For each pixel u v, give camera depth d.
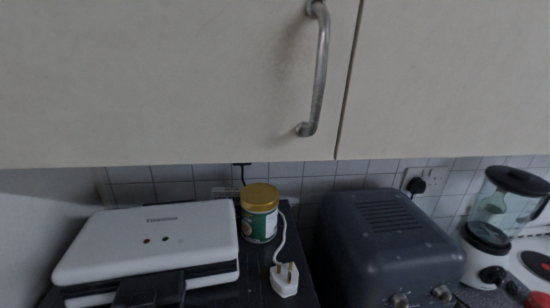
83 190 0.572
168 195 0.662
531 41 0.300
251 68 0.257
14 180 0.399
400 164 0.754
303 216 0.781
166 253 0.382
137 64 0.238
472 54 0.294
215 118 0.275
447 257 0.490
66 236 0.514
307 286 0.448
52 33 0.215
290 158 0.315
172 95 0.256
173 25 0.228
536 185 0.626
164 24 0.227
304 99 0.283
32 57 0.221
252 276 0.458
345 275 0.515
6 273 0.382
